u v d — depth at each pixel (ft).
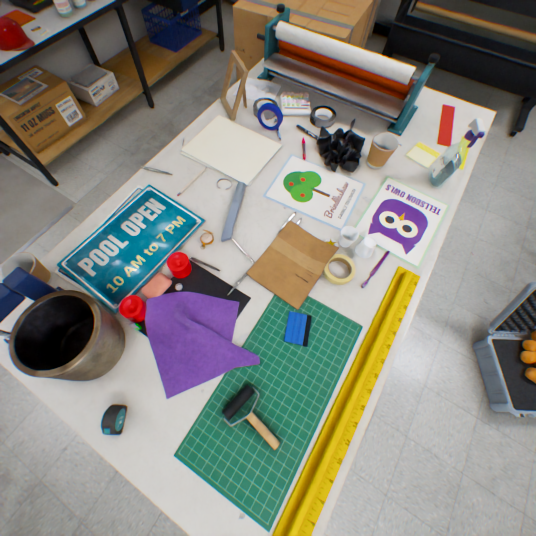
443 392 5.505
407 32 7.724
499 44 7.867
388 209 3.745
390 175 4.014
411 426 5.249
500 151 8.372
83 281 3.245
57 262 3.377
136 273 3.293
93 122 7.976
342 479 2.475
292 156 4.150
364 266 3.383
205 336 2.952
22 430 5.177
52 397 2.742
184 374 2.834
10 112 6.559
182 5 8.133
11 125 6.809
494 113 4.613
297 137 4.337
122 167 7.991
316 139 4.314
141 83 8.440
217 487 2.437
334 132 4.227
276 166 4.073
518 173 7.998
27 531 4.564
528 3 6.852
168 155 4.153
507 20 9.039
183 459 2.523
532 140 8.585
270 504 2.389
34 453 5.024
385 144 3.966
